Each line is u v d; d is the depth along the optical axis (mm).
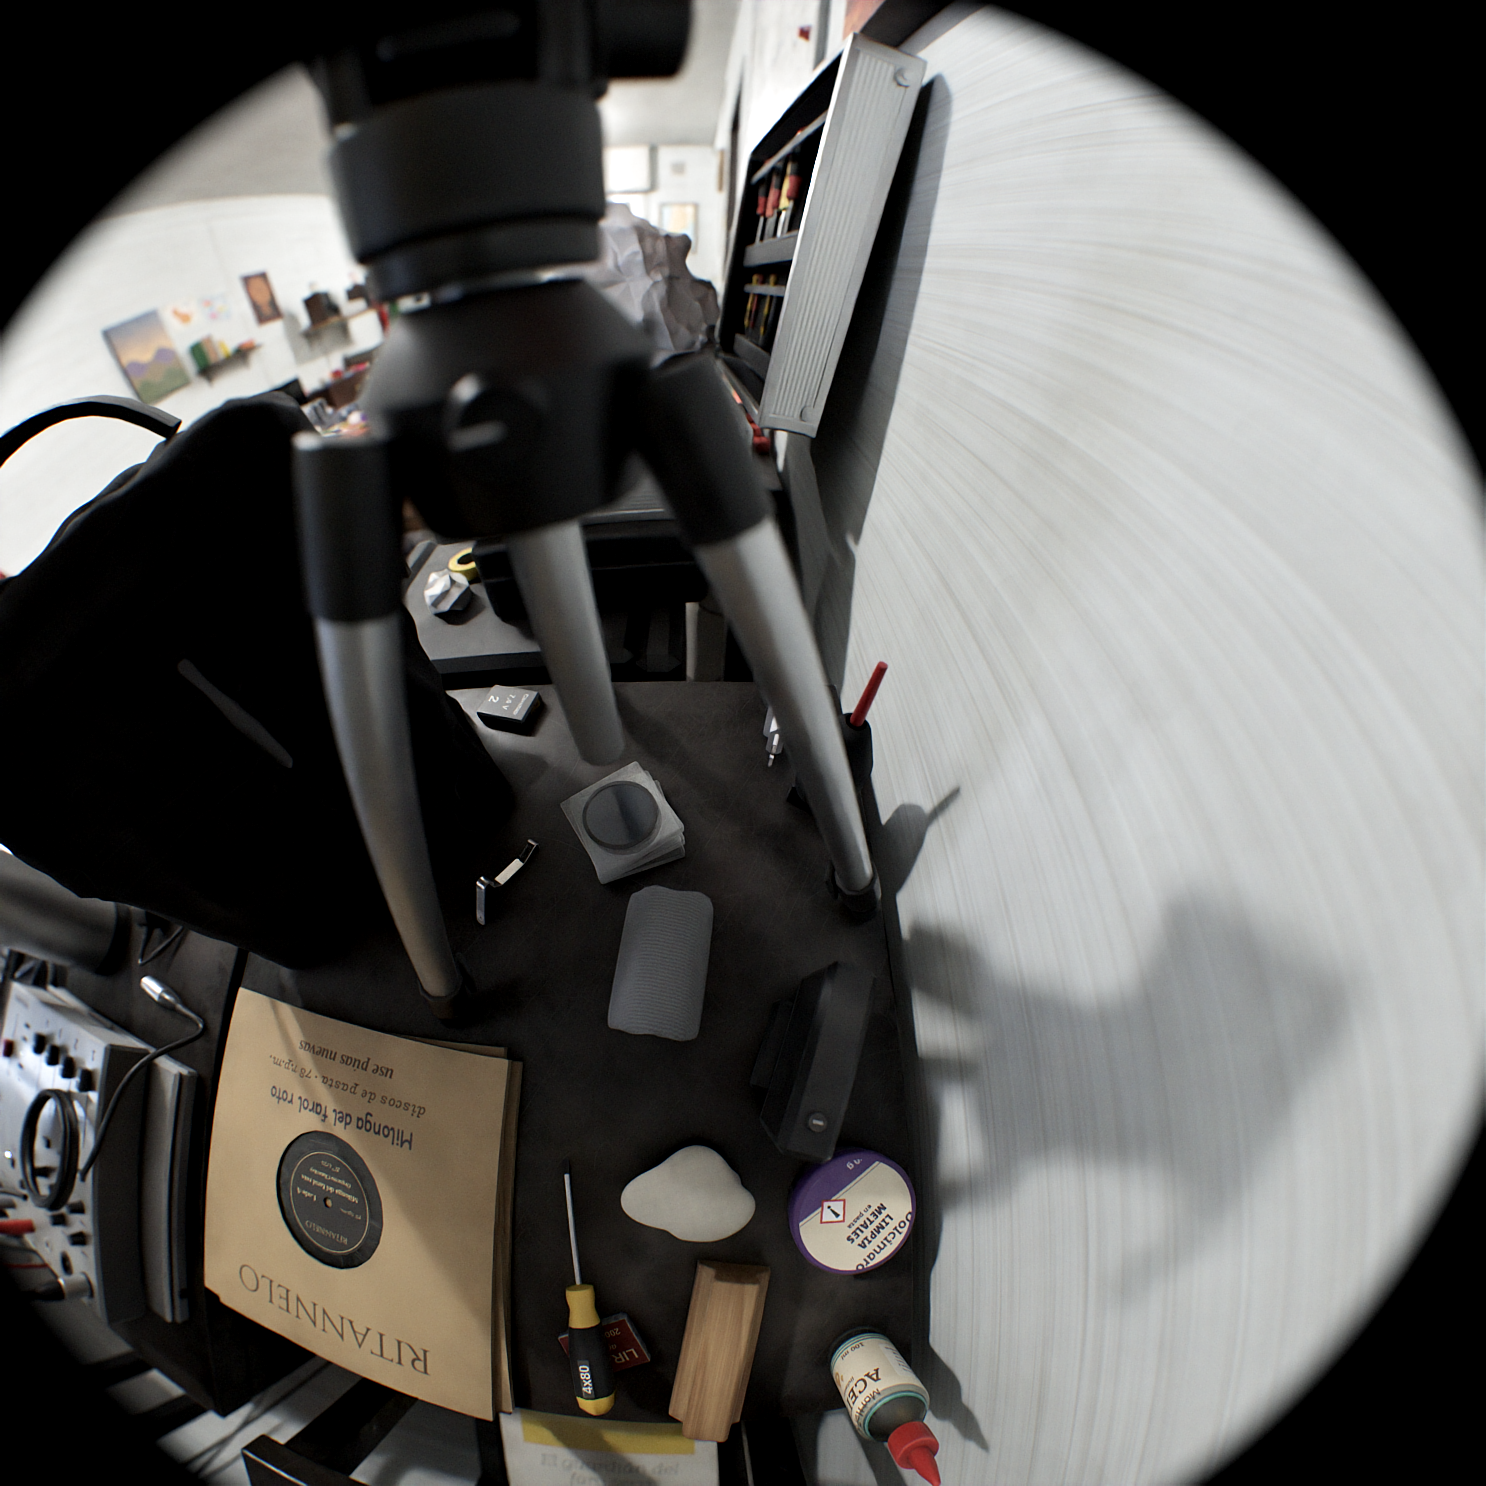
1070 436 125
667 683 407
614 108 1084
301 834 208
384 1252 165
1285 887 66
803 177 214
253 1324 138
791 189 228
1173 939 103
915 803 308
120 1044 163
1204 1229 58
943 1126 230
